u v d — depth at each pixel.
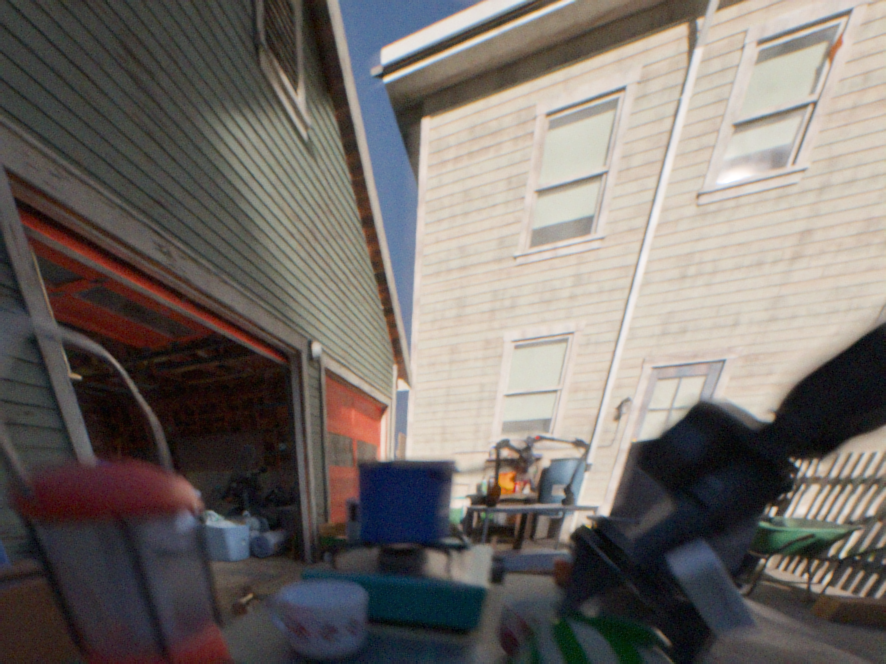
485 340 5.651
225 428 7.604
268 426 7.235
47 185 1.579
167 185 2.080
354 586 0.436
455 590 0.447
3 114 1.445
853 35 3.565
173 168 2.097
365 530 0.522
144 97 1.899
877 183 3.866
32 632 0.518
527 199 4.833
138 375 4.731
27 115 1.505
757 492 0.288
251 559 4.800
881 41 3.541
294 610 0.377
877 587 2.637
